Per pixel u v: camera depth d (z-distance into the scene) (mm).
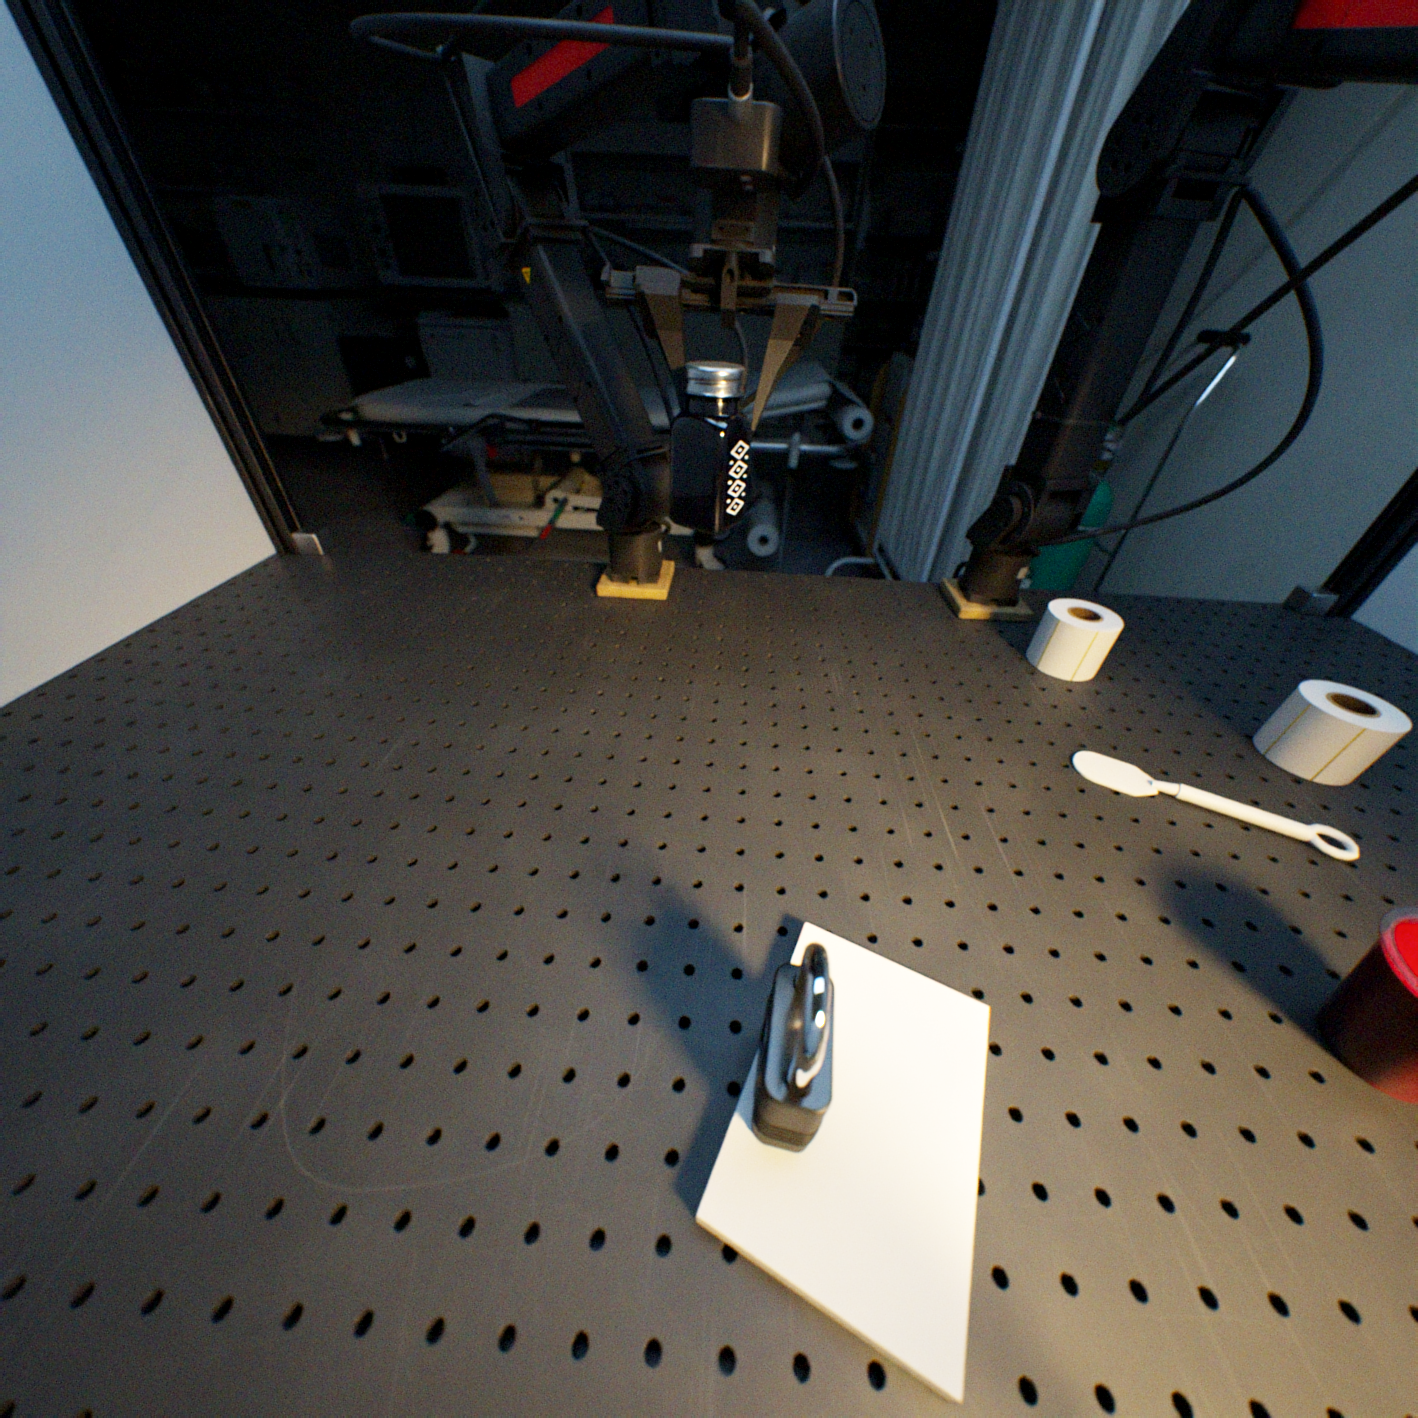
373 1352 179
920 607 616
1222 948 302
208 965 276
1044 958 294
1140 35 816
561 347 509
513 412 1867
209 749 397
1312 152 1041
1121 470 1507
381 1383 174
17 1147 217
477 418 1876
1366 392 925
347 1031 254
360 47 2929
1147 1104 242
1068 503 514
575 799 372
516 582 629
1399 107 904
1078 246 965
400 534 2637
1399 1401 179
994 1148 228
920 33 2745
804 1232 197
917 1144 219
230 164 3169
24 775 371
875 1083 235
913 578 1534
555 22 274
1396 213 898
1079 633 481
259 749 399
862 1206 203
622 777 390
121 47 2950
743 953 291
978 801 384
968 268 1241
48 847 327
